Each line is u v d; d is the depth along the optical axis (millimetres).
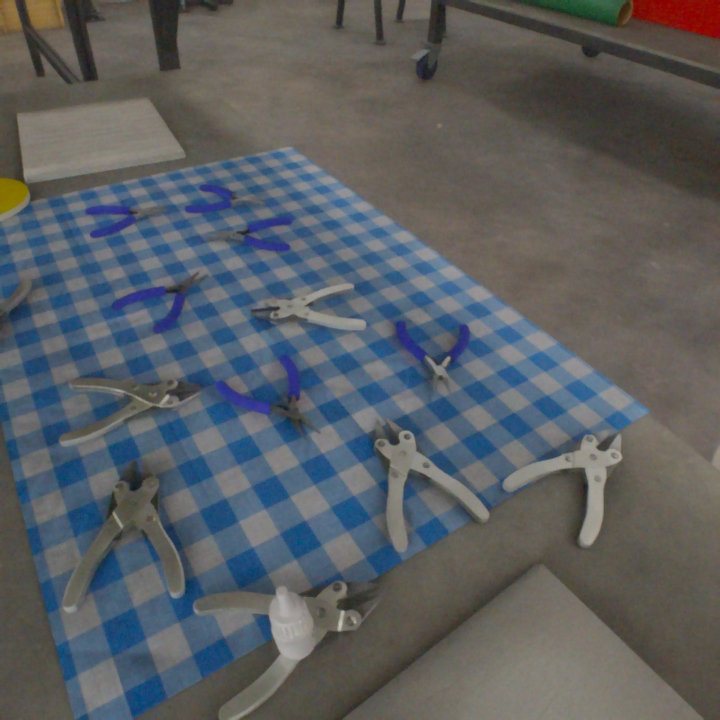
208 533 523
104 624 457
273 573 497
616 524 546
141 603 472
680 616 479
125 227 925
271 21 3577
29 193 1006
